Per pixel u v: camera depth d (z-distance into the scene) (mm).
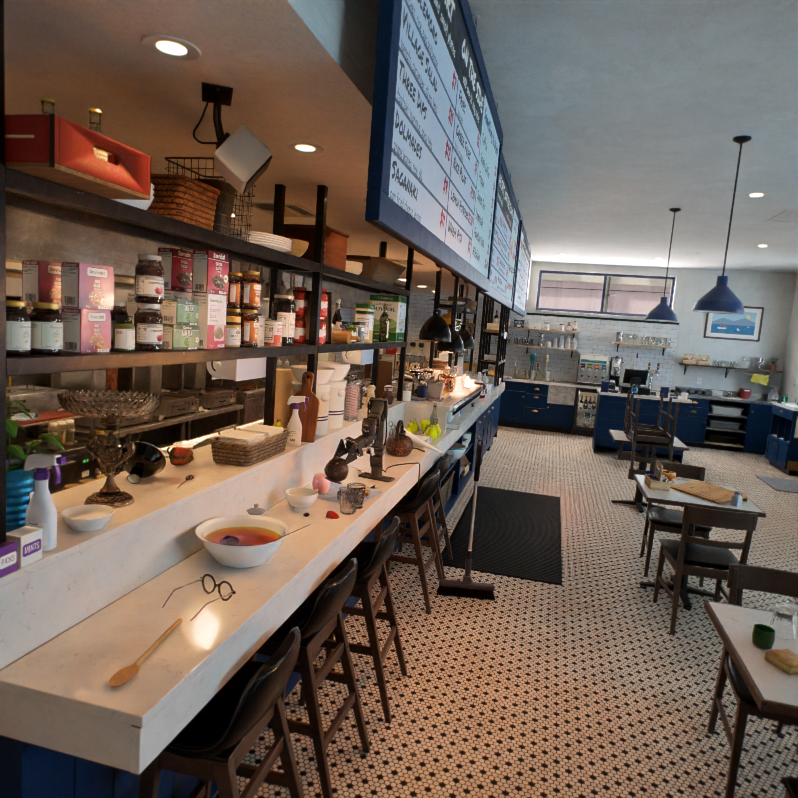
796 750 2707
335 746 2523
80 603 1578
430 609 3746
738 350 10809
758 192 5292
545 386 11032
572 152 4537
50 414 4138
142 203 1705
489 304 9543
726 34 2672
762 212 6044
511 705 2889
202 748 1531
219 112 1783
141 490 2009
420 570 3746
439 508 4575
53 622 1495
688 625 3854
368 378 4937
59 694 1289
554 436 10661
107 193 1479
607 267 11209
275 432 2657
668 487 4191
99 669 1386
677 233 7523
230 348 2242
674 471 4893
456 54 2305
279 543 2024
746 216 6278
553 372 11630
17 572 1356
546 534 5379
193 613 1671
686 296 10930
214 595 1785
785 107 3418
